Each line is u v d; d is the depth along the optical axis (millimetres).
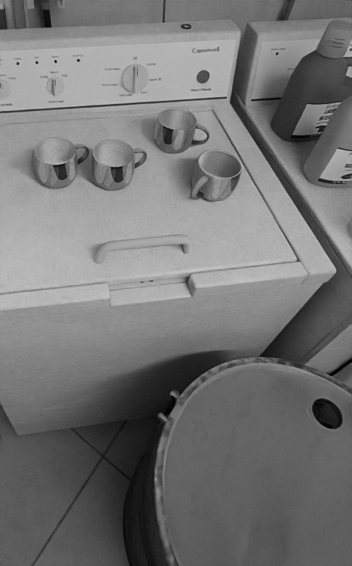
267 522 637
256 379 786
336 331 792
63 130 990
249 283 714
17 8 958
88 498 1232
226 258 740
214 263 732
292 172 899
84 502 1225
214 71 1028
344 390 757
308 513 645
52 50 949
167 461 691
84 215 806
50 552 1146
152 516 712
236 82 1106
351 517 643
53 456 1306
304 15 1182
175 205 827
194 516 641
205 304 763
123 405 1216
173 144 898
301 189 865
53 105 1020
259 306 803
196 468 685
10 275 710
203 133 990
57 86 971
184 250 740
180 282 741
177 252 748
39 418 1200
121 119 1024
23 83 981
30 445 1326
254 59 1007
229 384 779
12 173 885
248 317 838
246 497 659
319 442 714
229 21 1018
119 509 1215
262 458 696
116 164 891
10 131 985
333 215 815
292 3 1114
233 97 1135
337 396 767
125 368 971
